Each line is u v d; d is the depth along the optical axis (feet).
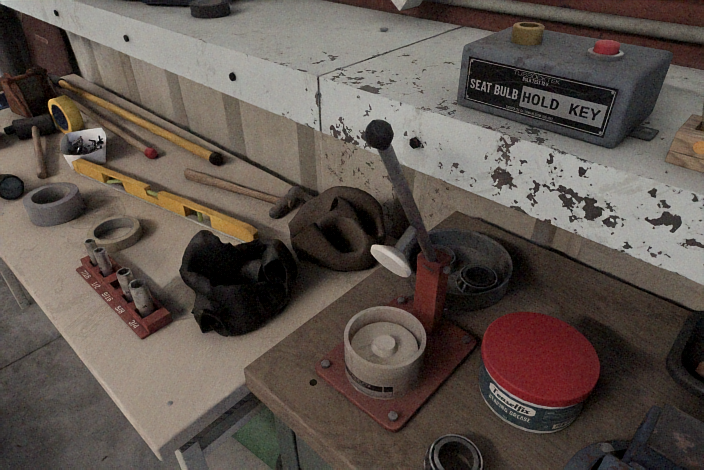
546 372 1.642
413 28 2.354
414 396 1.807
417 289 1.958
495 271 2.393
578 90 1.269
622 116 1.228
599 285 2.321
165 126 4.897
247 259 2.915
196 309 2.629
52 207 3.426
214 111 4.640
